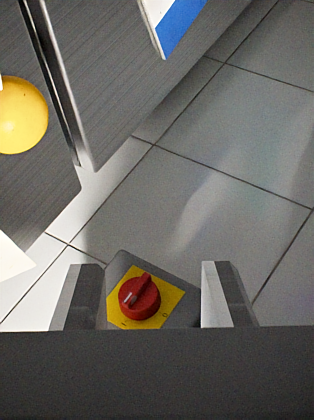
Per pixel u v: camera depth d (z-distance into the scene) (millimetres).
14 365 99
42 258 853
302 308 759
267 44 1056
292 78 999
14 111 580
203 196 880
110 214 883
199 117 974
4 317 805
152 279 730
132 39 803
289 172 886
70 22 695
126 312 695
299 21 1082
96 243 856
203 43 958
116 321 703
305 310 757
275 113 958
